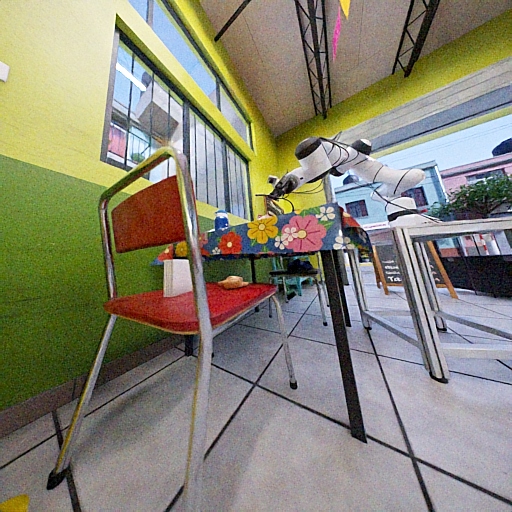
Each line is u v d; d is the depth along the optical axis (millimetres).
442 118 1825
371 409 416
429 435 349
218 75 1809
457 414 391
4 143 474
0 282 430
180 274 409
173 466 319
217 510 258
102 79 731
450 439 339
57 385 481
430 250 1582
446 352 498
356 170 835
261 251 495
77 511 265
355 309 1232
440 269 1491
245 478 295
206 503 267
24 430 410
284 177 514
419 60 2190
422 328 521
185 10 1387
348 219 351
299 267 1155
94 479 305
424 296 531
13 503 257
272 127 3181
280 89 2489
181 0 1362
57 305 507
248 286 483
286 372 572
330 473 296
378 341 748
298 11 1707
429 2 1605
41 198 516
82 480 305
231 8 1677
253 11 1705
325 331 882
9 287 440
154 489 287
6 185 464
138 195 327
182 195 237
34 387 447
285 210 3111
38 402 445
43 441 380
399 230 580
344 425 379
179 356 712
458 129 2002
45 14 601
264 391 493
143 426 403
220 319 251
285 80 2369
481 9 1777
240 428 385
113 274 419
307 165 572
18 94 513
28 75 538
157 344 732
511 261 1187
